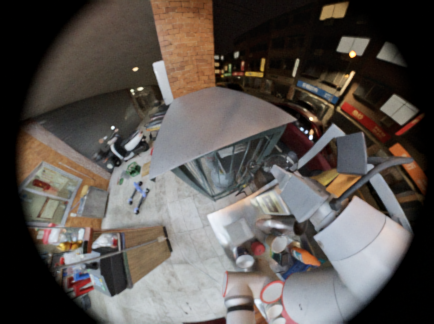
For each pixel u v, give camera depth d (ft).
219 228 1.174
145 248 1.011
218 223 1.238
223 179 2.950
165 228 2.805
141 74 5.057
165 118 1.099
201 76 2.086
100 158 2.377
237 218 1.290
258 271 0.374
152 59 3.059
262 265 0.474
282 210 0.790
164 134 0.775
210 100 1.219
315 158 3.958
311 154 0.602
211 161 4.223
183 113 1.034
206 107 1.019
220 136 0.612
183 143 0.624
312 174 4.457
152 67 4.882
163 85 1.792
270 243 0.720
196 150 0.560
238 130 0.632
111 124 4.719
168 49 0.791
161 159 0.559
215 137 0.612
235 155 1.807
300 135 4.917
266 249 0.794
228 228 1.155
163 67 1.258
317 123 3.485
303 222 0.625
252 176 1.700
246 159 1.738
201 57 1.441
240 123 0.688
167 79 1.691
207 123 0.746
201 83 2.331
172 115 1.098
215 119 0.773
